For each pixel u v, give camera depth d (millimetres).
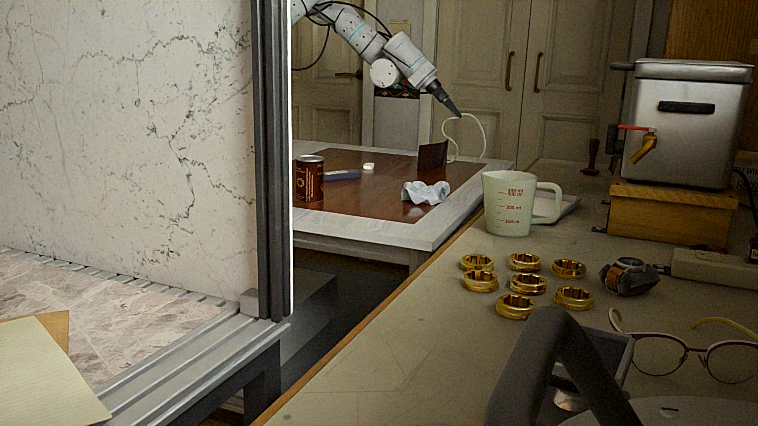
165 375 646
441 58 2946
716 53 1585
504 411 135
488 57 2859
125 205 870
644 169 1013
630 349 509
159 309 795
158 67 786
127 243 887
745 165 1365
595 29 2649
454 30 2885
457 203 1668
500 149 2937
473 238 1015
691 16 1587
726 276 837
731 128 948
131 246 885
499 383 147
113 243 899
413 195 1631
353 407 543
